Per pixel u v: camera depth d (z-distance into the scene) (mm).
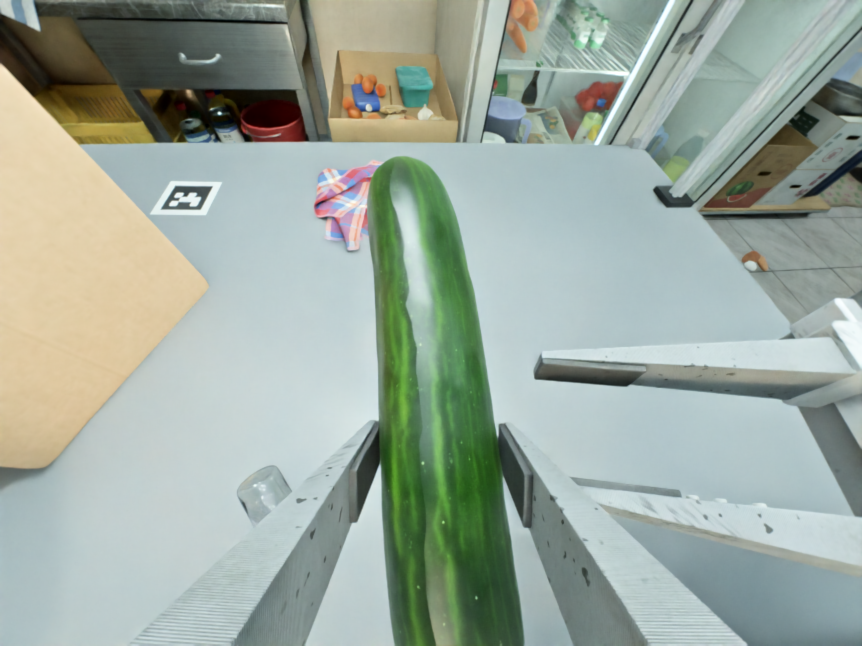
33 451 281
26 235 238
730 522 67
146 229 321
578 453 343
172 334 383
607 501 73
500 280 468
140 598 254
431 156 631
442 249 96
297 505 54
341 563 277
